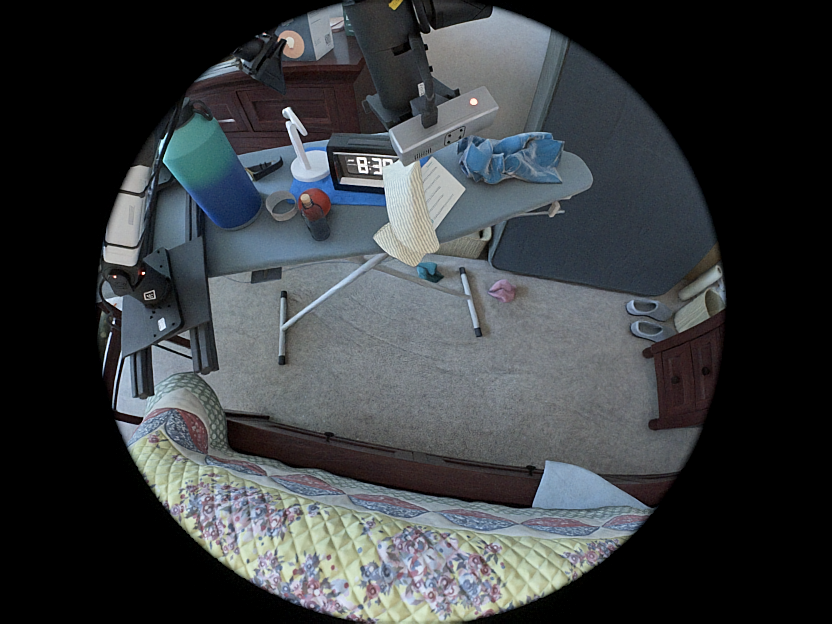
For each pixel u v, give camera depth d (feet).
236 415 2.925
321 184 1.953
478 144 1.986
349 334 4.165
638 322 4.041
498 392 3.832
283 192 1.839
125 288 1.170
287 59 2.135
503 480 2.160
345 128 2.743
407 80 0.751
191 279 1.525
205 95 2.436
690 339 3.074
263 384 3.864
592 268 4.063
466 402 3.781
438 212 1.818
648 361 3.978
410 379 3.904
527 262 4.221
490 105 0.674
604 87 2.091
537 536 1.337
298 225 1.820
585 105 2.291
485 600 0.976
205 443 1.901
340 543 1.162
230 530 1.116
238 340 4.121
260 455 2.282
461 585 1.040
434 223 1.794
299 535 1.171
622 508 1.750
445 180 1.873
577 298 4.407
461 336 4.154
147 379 1.364
